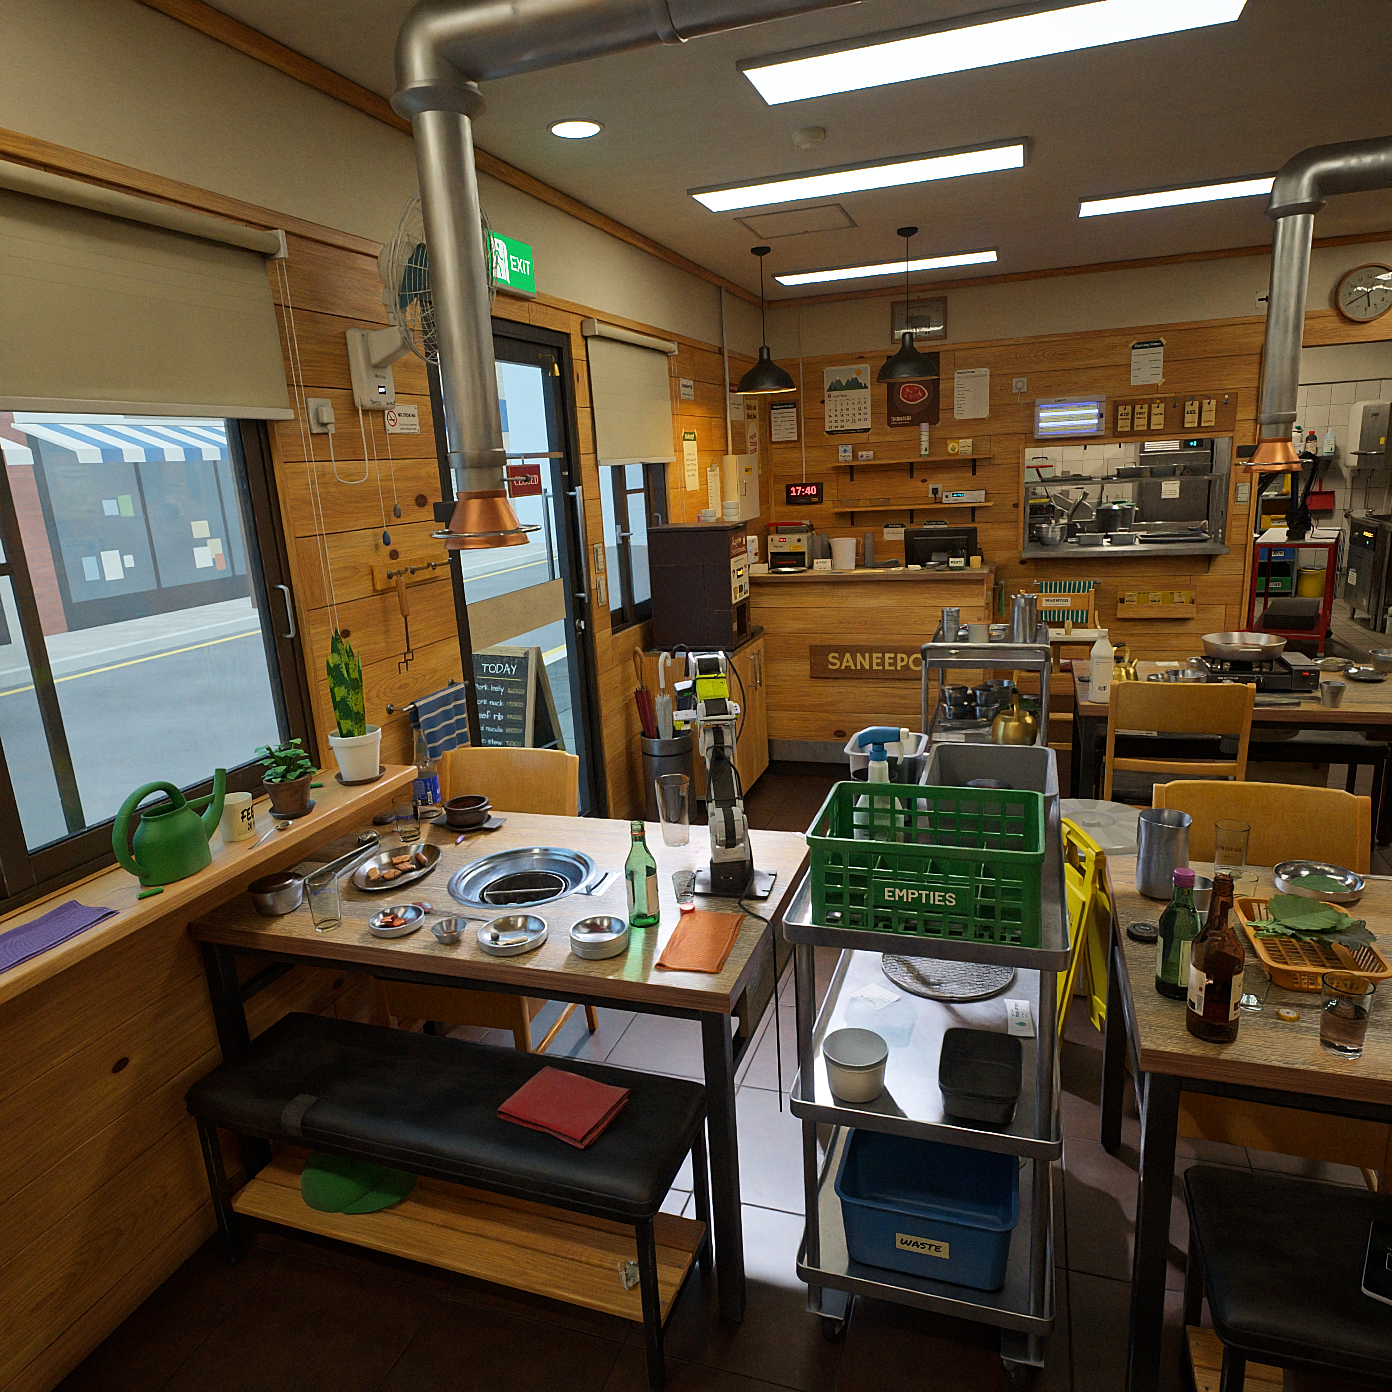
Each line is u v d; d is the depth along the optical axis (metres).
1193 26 2.349
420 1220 1.979
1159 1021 1.510
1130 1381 1.598
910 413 6.148
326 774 2.431
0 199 1.637
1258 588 9.439
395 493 2.655
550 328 3.538
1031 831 1.672
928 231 4.495
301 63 2.253
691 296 4.984
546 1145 1.725
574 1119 1.758
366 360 2.491
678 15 1.600
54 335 1.728
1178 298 5.530
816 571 4.788
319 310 2.394
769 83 2.551
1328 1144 1.808
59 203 1.737
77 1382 1.807
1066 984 2.443
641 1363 1.779
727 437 5.550
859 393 6.218
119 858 1.743
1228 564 5.781
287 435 2.302
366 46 2.241
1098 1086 2.465
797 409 6.355
